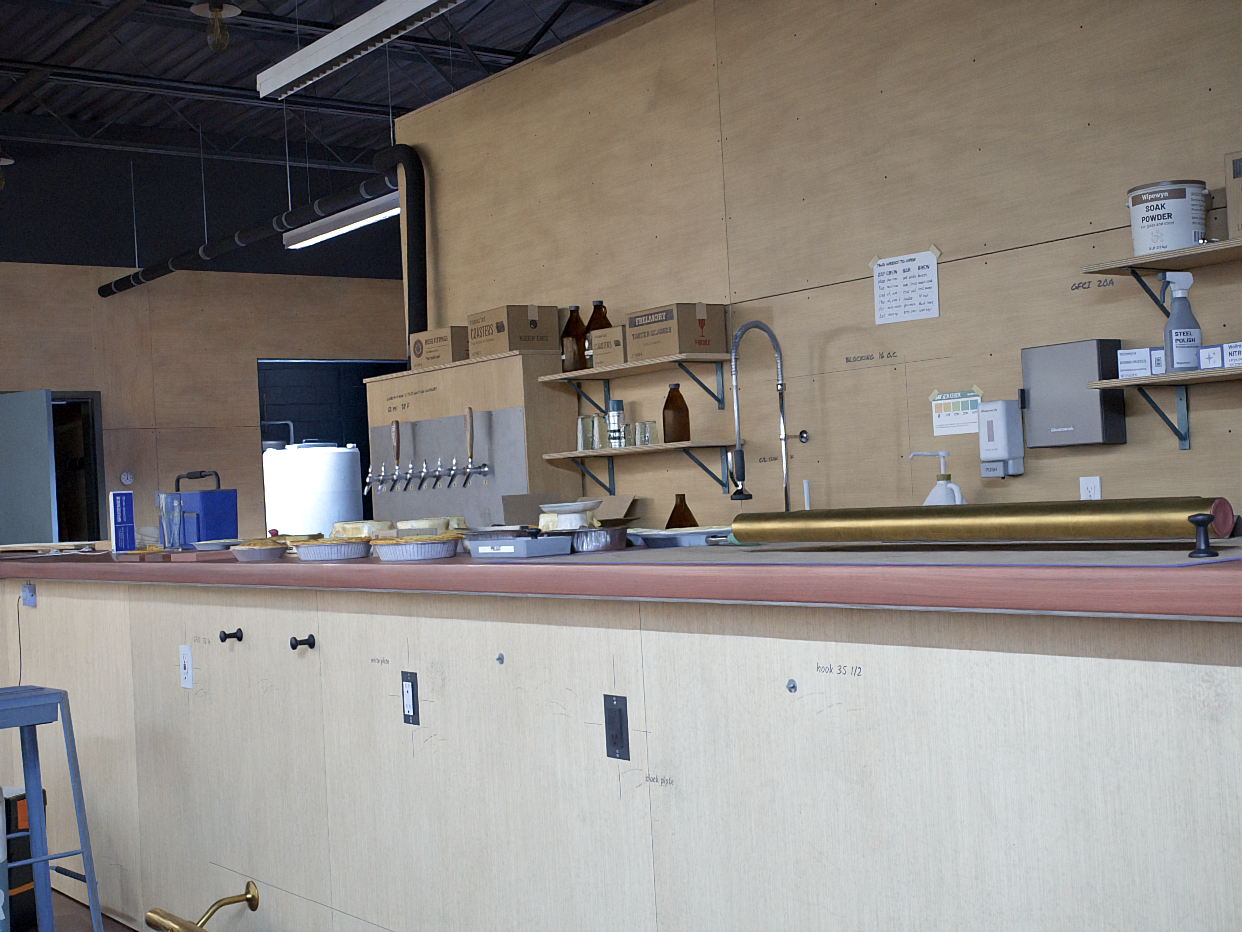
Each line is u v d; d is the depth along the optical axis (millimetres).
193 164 12383
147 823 4573
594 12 10002
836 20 5468
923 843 2194
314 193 12993
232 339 12504
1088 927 1981
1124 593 1792
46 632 5254
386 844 3433
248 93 9021
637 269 6402
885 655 2239
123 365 11972
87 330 11823
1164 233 4224
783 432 5591
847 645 2298
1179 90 4426
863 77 5376
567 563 2699
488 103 7241
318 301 12966
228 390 12464
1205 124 4366
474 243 7378
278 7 9478
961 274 5064
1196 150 4390
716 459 6051
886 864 2252
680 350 5812
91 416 11847
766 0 5744
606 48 6517
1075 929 1997
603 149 6557
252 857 3996
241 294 12567
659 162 6266
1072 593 1849
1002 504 2258
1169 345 4249
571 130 6732
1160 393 4504
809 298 5618
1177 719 1870
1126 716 1926
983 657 2098
